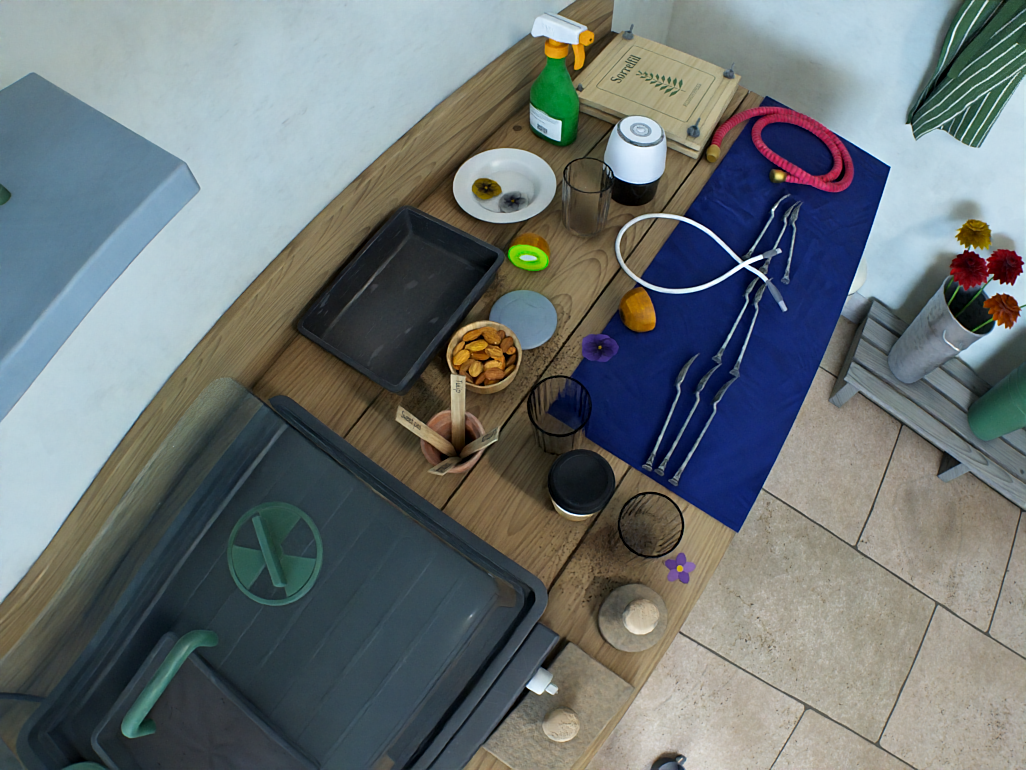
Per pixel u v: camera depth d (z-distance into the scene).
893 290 1.561
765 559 1.478
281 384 0.735
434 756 0.495
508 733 0.555
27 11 0.296
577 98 0.817
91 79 0.346
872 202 0.854
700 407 0.712
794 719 1.295
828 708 1.300
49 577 0.525
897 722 1.265
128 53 0.359
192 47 0.405
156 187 0.252
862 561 1.460
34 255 0.240
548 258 0.763
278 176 0.602
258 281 0.657
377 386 0.732
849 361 1.636
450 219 0.835
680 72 0.927
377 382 0.680
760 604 1.430
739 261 0.791
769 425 0.701
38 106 0.292
